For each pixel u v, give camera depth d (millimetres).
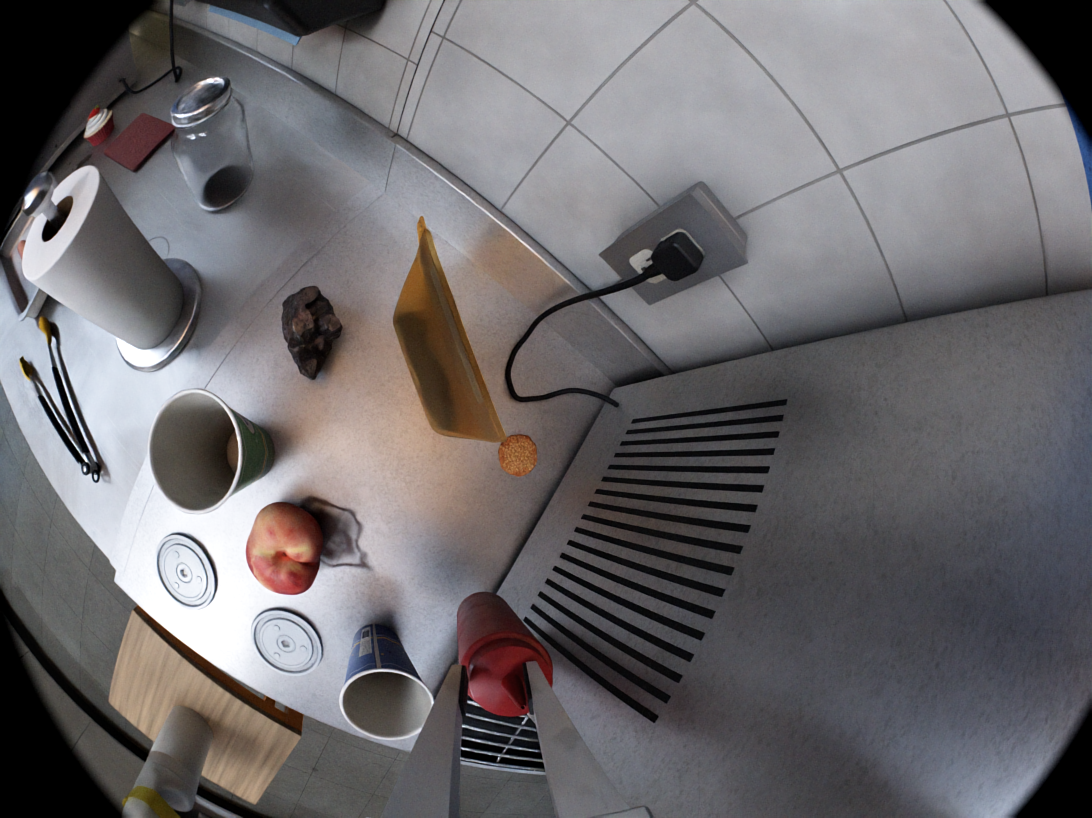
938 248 153
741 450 279
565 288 420
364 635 320
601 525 360
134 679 183
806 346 281
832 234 210
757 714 139
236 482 184
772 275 278
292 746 334
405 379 404
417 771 81
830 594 155
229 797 478
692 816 111
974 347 137
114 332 153
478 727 344
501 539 450
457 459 430
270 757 302
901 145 117
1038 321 89
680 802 123
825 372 249
